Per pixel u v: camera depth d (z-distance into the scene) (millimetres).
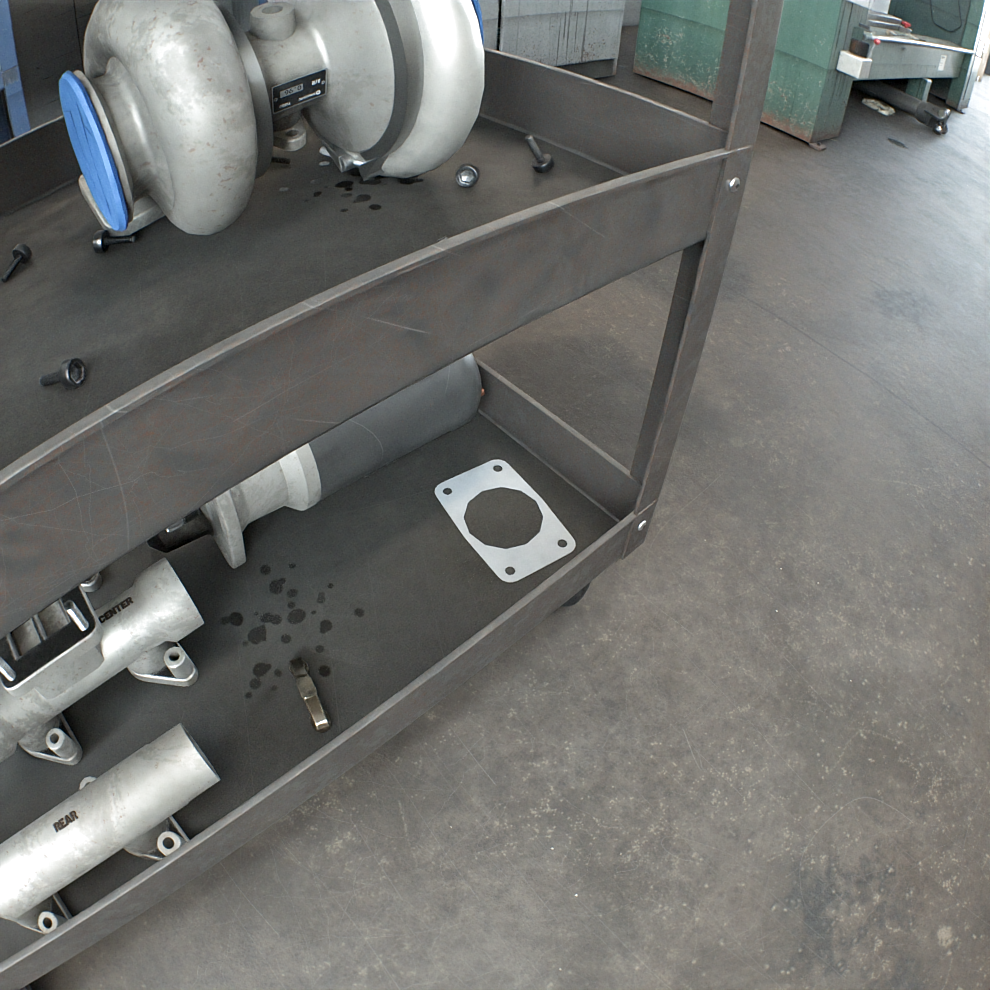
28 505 225
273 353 275
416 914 625
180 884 500
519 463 834
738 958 595
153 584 590
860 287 1428
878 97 2689
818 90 1878
